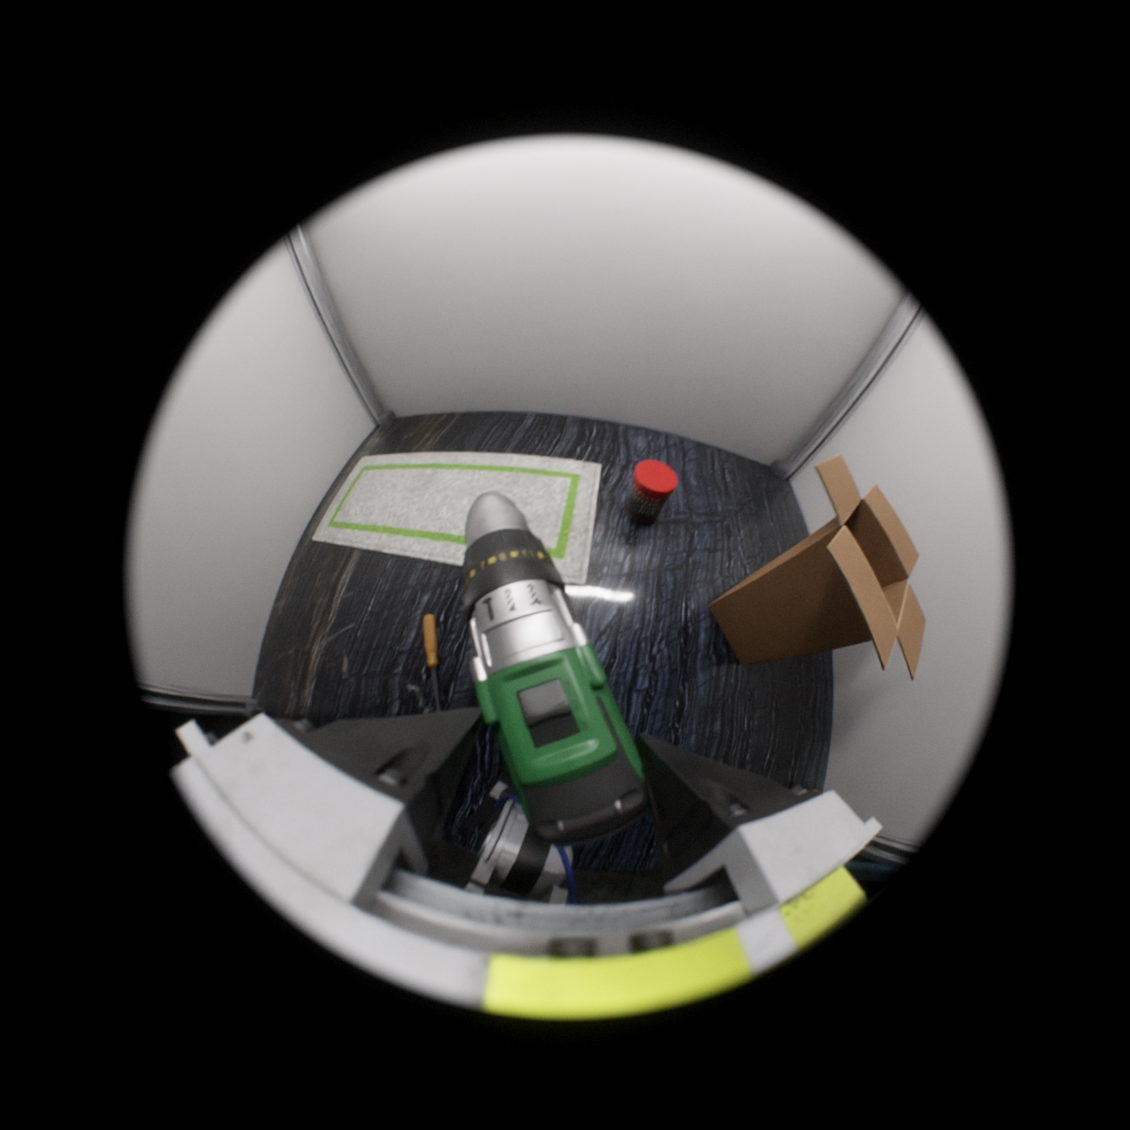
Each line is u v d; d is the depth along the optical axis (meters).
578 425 0.572
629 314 0.319
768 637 0.283
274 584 0.361
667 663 0.362
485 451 0.527
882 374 0.157
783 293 0.167
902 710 0.151
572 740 0.073
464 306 0.314
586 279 0.262
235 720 0.488
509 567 0.113
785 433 0.454
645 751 0.082
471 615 0.118
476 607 0.110
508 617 0.097
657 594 0.406
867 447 0.265
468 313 0.331
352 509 0.457
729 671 0.356
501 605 0.104
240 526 0.247
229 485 0.197
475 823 0.246
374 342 0.354
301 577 0.391
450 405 0.576
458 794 0.271
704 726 0.322
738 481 0.527
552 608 0.103
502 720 0.079
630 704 0.338
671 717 0.330
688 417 0.520
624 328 0.350
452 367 0.462
